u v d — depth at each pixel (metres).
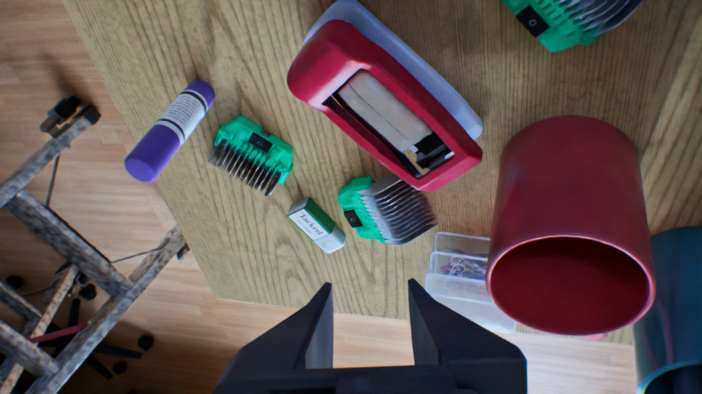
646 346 0.333
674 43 0.295
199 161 0.449
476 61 0.331
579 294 0.336
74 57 1.419
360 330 1.893
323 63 0.302
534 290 0.341
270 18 0.348
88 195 1.789
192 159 0.450
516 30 0.313
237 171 0.445
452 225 0.423
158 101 0.418
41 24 1.376
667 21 0.289
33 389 1.419
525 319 0.325
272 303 0.557
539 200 0.294
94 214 1.850
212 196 0.473
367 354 1.980
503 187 0.330
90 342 1.452
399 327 1.823
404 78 0.314
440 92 0.342
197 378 2.469
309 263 0.499
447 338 0.164
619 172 0.305
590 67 0.316
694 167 0.340
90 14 0.382
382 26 0.327
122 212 1.802
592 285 0.336
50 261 2.128
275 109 0.394
